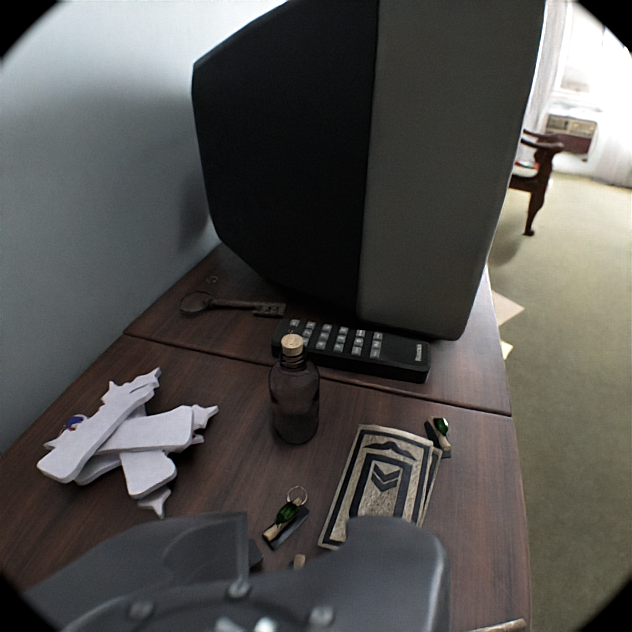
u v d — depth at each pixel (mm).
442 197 292
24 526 229
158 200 453
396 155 285
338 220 345
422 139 271
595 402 1260
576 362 1434
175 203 488
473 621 191
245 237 434
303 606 53
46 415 312
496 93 235
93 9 287
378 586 59
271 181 362
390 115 268
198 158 519
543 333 1589
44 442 289
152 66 388
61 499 249
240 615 50
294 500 248
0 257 269
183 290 483
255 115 330
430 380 353
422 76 245
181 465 278
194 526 93
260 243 419
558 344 1527
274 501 257
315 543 233
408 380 349
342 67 266
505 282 1943
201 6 440
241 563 117
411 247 327
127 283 427
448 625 62
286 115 314
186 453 287
